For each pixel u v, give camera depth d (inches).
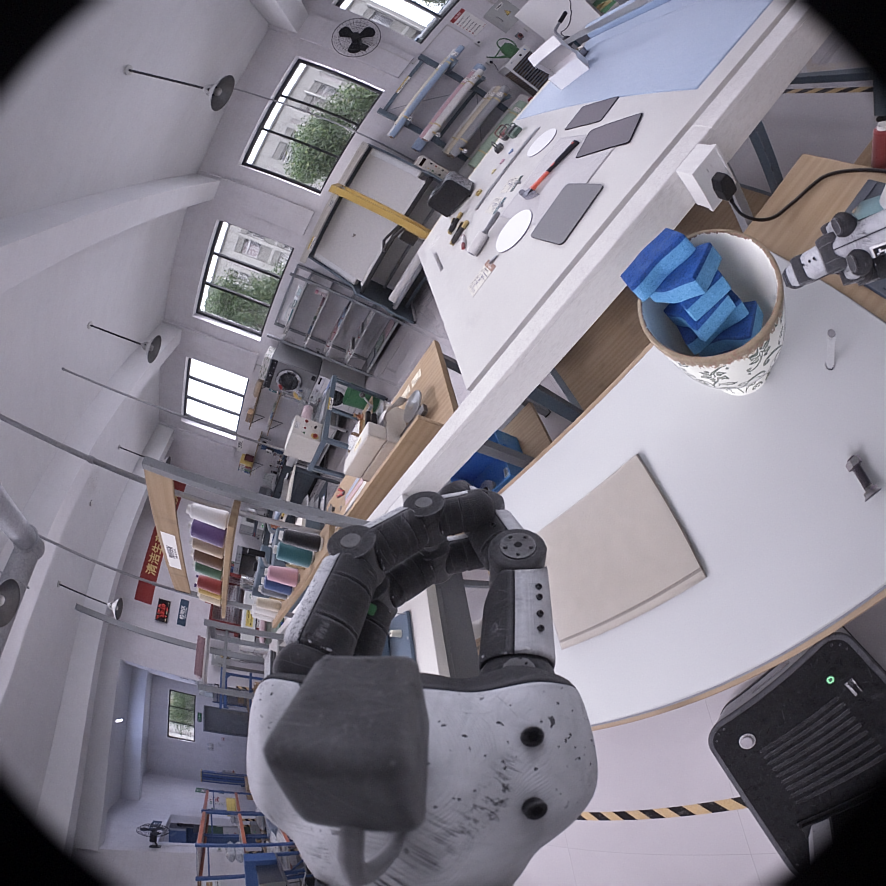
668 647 13.54
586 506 21.93
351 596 4.53
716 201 13.01
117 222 62.15
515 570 5.16
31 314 47.80
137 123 49.81
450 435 27.18
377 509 35.55
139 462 194.71
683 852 13.14
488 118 126.10
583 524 21.71
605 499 20.81
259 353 208.65
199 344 189.54
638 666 14.47
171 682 259.05
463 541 7.01
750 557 11.61
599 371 50.99
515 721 2.53
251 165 126.16
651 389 20.33
